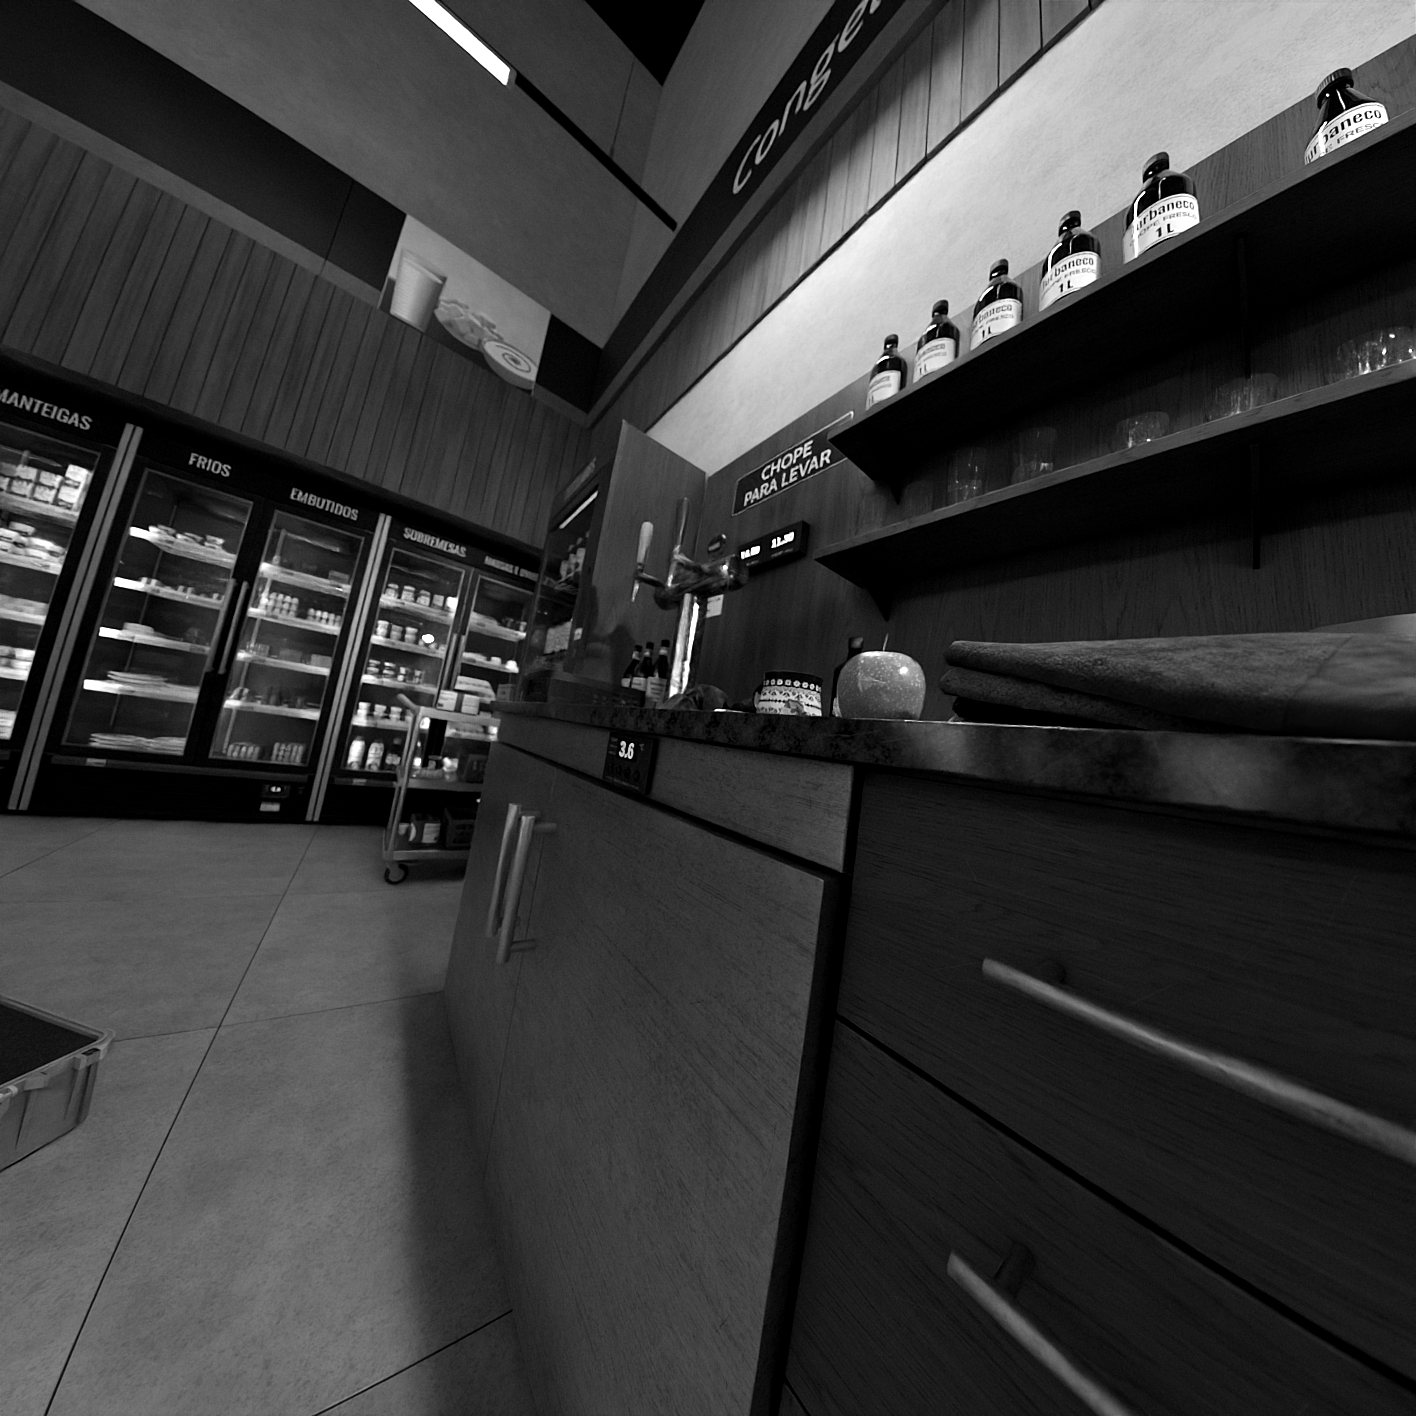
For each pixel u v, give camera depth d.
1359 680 0.151
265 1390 0.469
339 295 2.454
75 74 1.853
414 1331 0.553
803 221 1.589
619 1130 0.445
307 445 2.383
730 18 2.785
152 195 1.993
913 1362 0.227
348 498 2.927
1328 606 0.498
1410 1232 0.125
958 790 0.274
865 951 0.301
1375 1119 0.118
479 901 1.059
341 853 2.248
